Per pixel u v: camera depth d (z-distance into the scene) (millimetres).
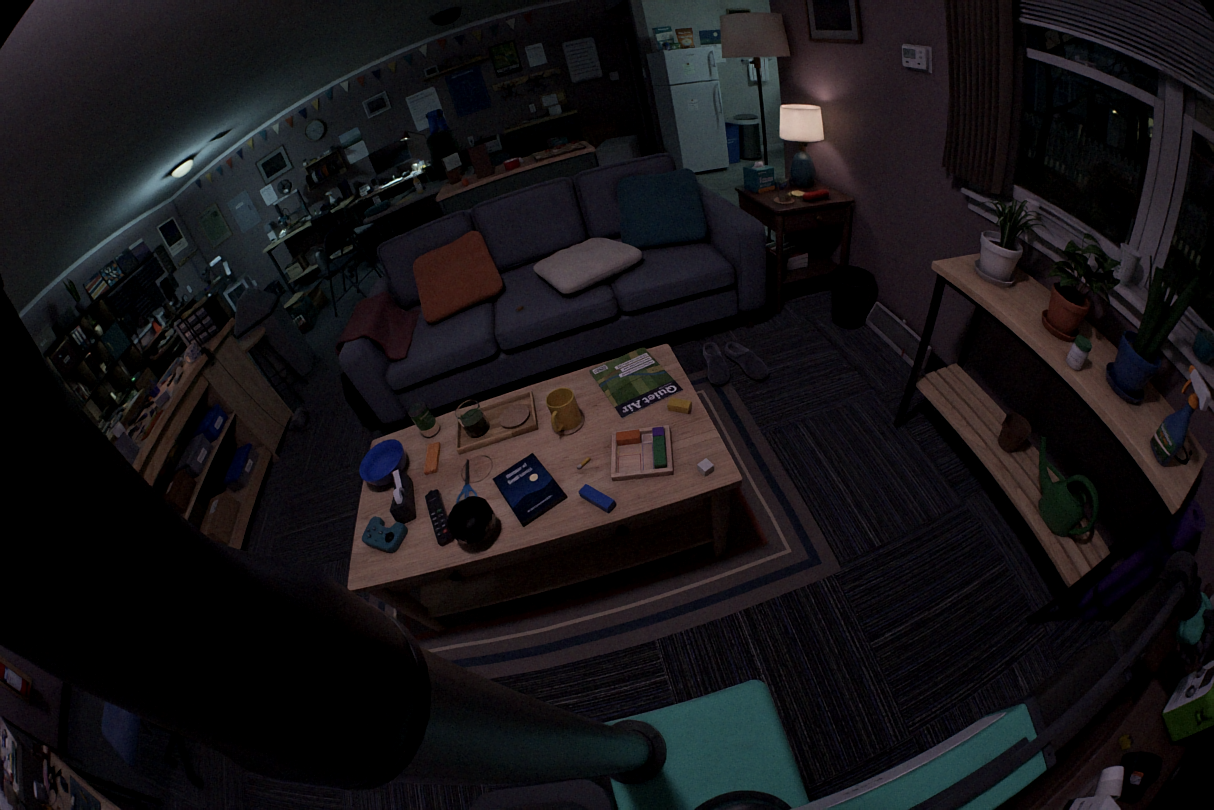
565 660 1244
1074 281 635
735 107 4100
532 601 1402
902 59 1012
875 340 1919
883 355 1840
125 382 2670
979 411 1229
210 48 931
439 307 1931
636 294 1796
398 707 86
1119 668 201
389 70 3699
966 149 939
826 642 1112
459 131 4576
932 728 837
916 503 1326
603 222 2108
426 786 995
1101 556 750
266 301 2544
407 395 1904
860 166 1634
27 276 944
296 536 1811
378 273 3917
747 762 426
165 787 823
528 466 1173
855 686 999
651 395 1277
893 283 1778
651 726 478
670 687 1132
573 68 4297
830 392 1757
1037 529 899
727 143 4118
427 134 4481
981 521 1201
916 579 1153
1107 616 774
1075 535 831
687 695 1106
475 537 982
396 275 2040
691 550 1420
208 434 1735
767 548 1363
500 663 1266
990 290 911
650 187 1919
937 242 1383
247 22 951
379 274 3926
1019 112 743
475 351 1805
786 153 2181
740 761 429
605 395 1324
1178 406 490
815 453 1570
